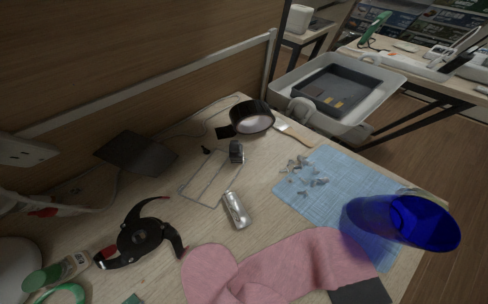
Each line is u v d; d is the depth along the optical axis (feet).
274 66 1.566
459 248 2.673
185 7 0.695
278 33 1.223
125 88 0.785
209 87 1.197
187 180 1.003
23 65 0.526
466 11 2.606
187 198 0.935
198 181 1.000
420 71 1.579
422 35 3.111
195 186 0.982
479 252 2.643
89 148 0.935
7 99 0.563
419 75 1.609
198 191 0.965
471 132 4.018
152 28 0.677
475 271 2.507
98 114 0.814
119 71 0.723
